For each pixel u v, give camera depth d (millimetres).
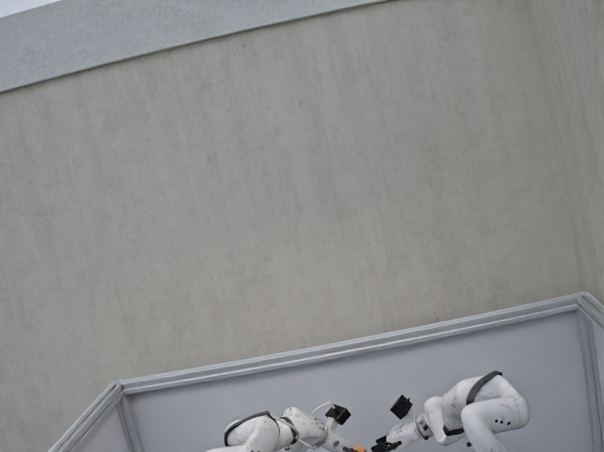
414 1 2707
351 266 2828
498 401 1937
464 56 2722
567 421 2626
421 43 2723
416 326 2844
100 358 2910
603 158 2264
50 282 2883
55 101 2802
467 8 2701
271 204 2813
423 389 2656
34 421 2954
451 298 2826
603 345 2425
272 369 2652
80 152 2820
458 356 2630
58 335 2907
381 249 2816
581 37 2212
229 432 2094
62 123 2810
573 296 2554
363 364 2663
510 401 1935
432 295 2828
